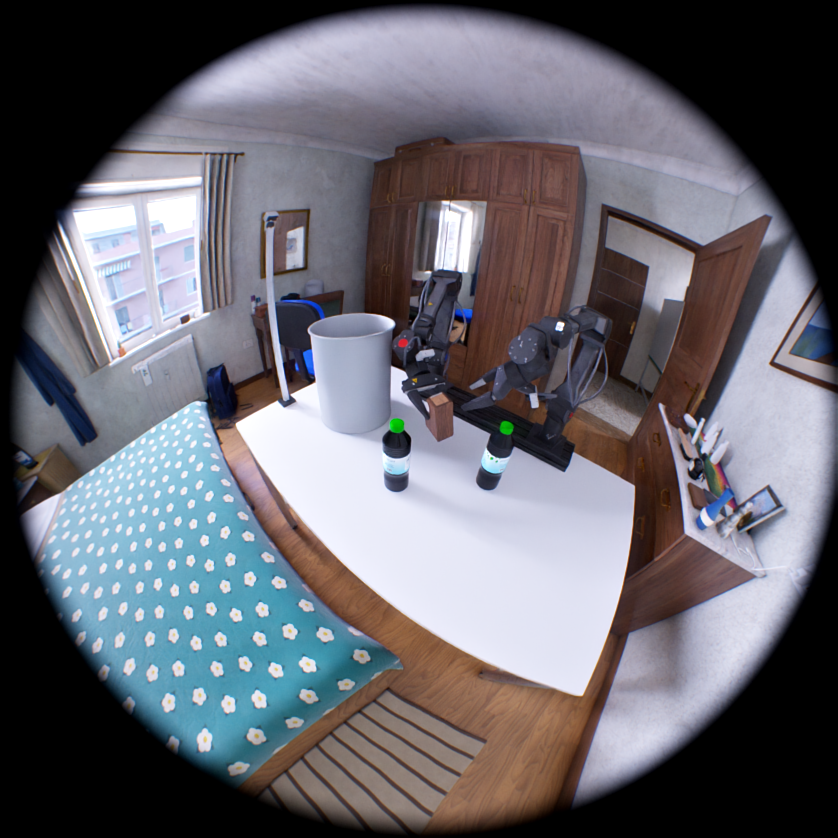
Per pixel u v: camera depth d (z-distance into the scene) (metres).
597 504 0.619
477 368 2.150
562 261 1.294
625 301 2.719
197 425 0.914
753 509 0.266
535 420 2.215
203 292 1.379
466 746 0.337
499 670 0.548
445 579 0.456
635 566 0.569
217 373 1.623
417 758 0.294
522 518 0.589
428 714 0.479
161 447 0.758
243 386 2.261
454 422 0.885
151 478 0.606
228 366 2.019
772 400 0.297
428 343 0.716
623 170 0.794
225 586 0.432
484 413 0.872
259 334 2.111
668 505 0.554
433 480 0.674
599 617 0.341
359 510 0.576
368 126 1.087
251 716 0.161
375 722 0.425
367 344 0.637
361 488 0.630
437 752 0.319
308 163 1.365
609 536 0.525
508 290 1.663
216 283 1.461
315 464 0.673
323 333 0.762
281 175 1.271
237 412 1.920
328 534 0.511
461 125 1.060
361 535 0.523
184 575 0.391
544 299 1.522
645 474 0.908
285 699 0.227
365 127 1.100
